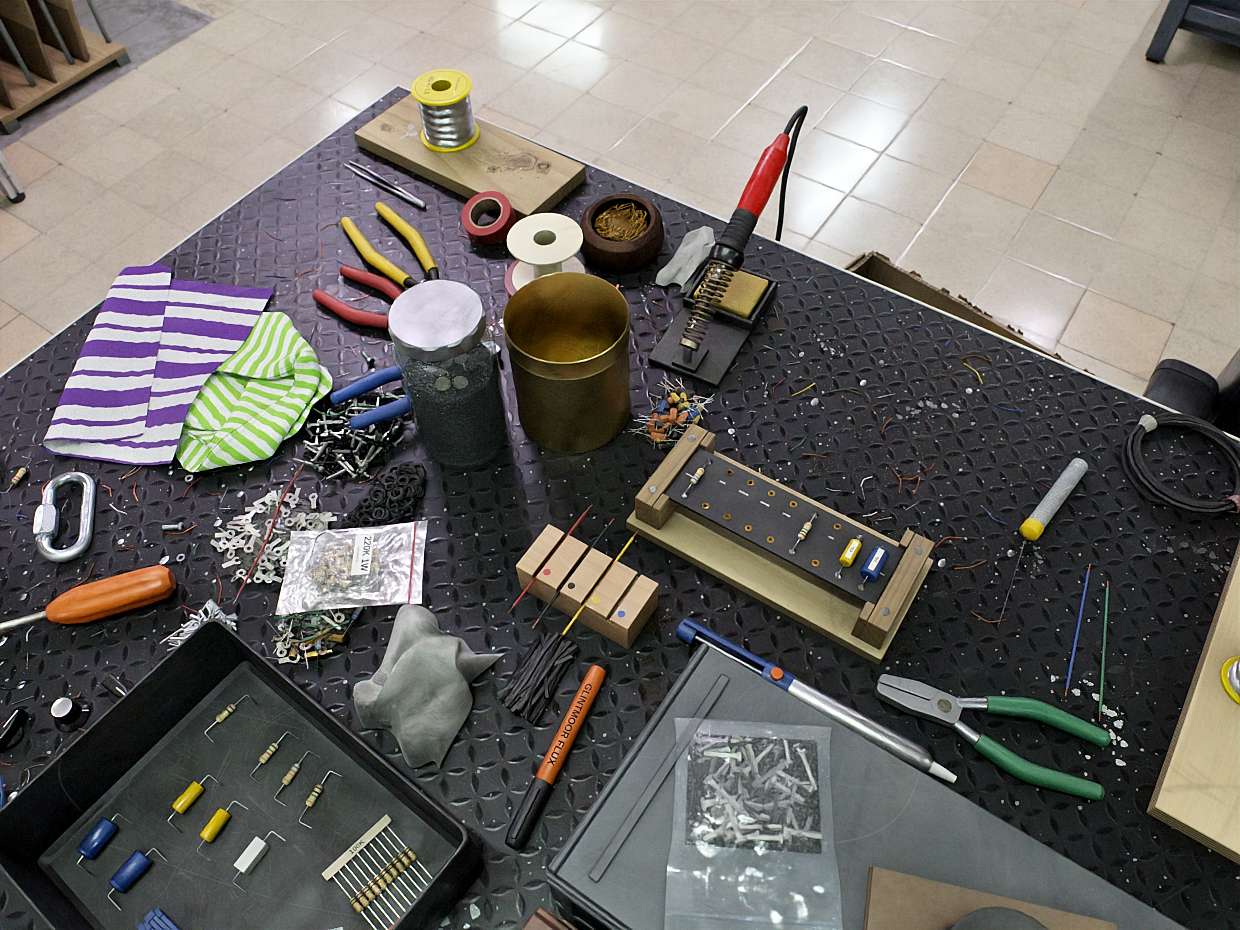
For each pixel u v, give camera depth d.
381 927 0.594
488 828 0.633
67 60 2.654
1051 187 2.326
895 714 0.674
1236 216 2.256
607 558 0.712
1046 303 2.091
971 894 0.472
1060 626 0.712
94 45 2.697
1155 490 0.770
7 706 0.687
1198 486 0.784
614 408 0.791
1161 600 0.723
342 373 0.873
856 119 2.500
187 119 2.554
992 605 0.724
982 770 0.650
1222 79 2.597
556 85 2.612
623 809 0.508
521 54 2.707
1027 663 0.695
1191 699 0.662
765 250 0.961
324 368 0.866
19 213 2.336
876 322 0.900
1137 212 2.268
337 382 0.866
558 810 0.639
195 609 0.732
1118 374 1.967
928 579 0.738
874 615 0.674
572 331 0.833
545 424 0.789
